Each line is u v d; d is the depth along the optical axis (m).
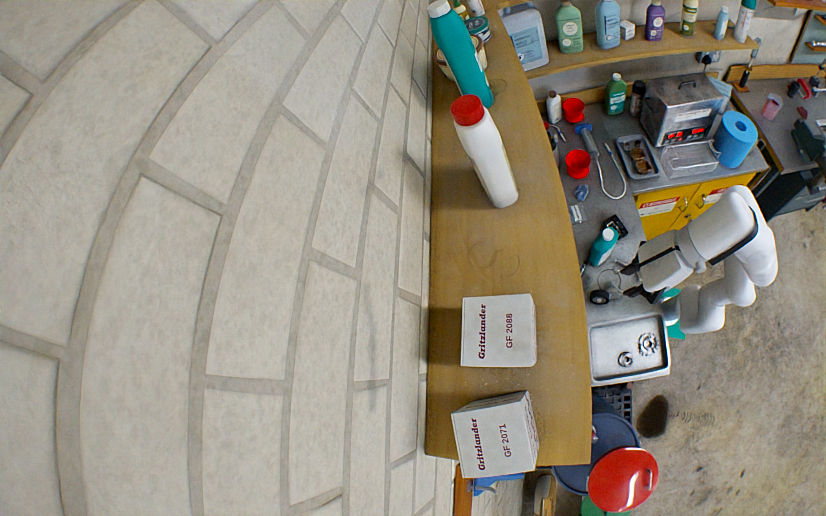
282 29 0.218
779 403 0.617
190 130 0.137
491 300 0.295
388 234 0.354
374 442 0.243
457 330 0.384
